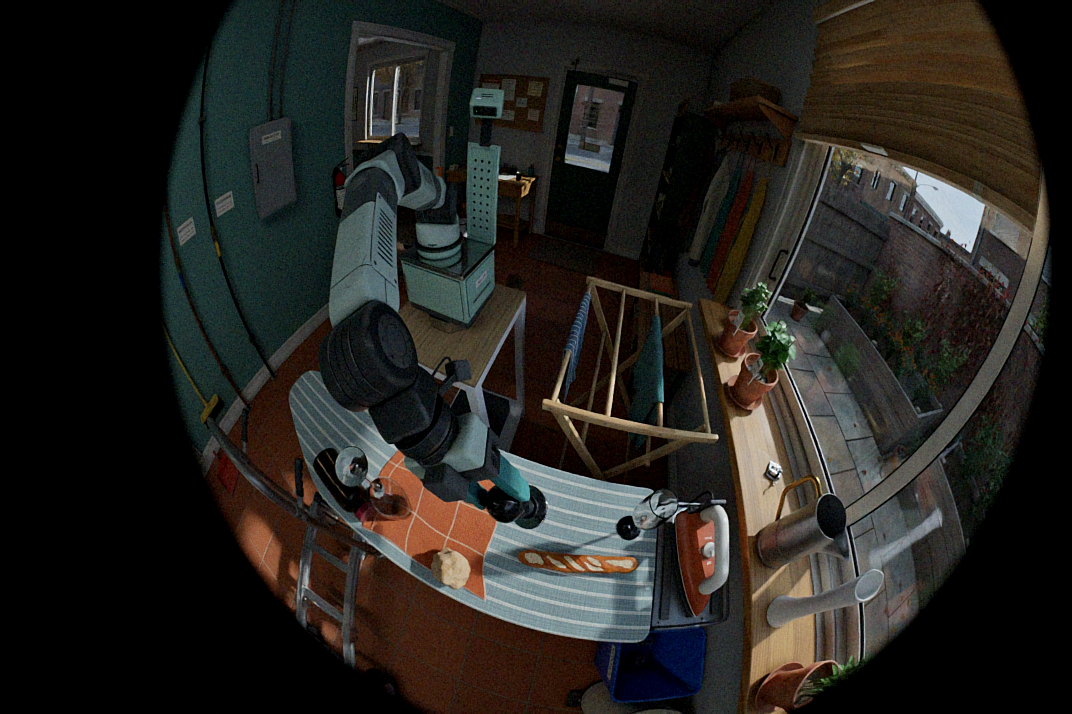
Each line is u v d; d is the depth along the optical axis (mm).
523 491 241
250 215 578
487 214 781
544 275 2819
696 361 871
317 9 502
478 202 766
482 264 765
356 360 127
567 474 523
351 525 219
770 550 298
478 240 821
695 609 251
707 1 1308
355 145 3340
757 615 193
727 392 744
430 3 1524
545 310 2358
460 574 243
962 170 143
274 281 860
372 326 143
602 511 460
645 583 322
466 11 2002
